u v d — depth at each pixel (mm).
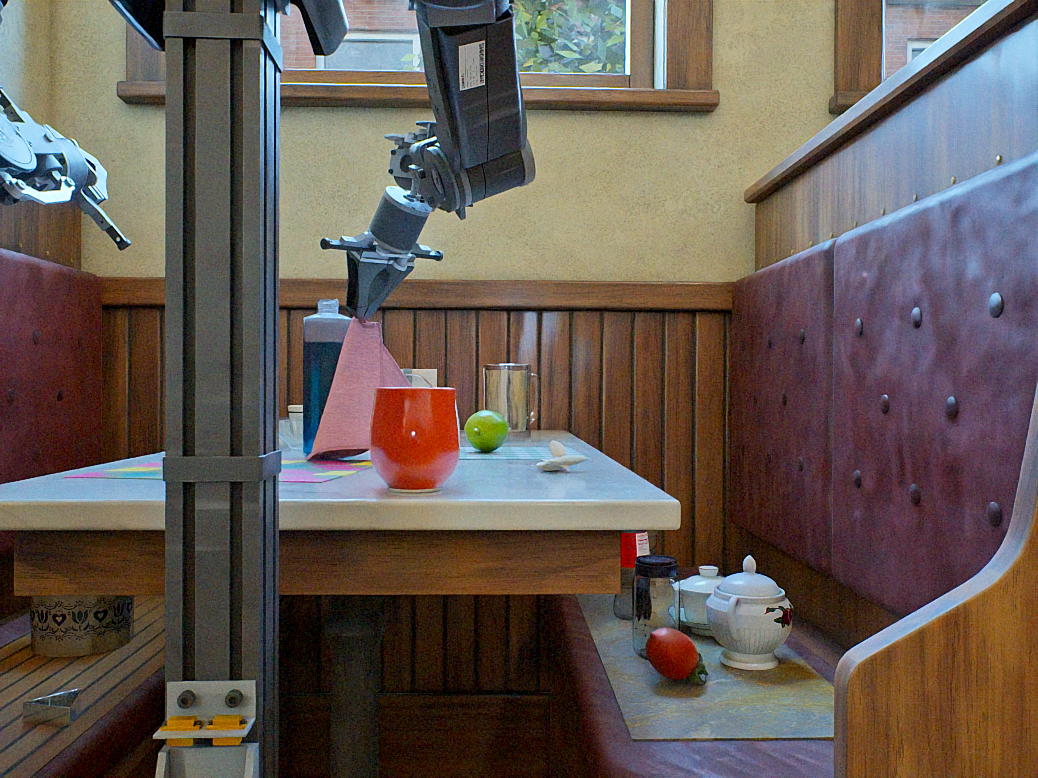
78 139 1797
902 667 690
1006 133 924
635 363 1832
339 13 610
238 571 579
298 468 943
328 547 755
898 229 1040
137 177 1801
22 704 998
